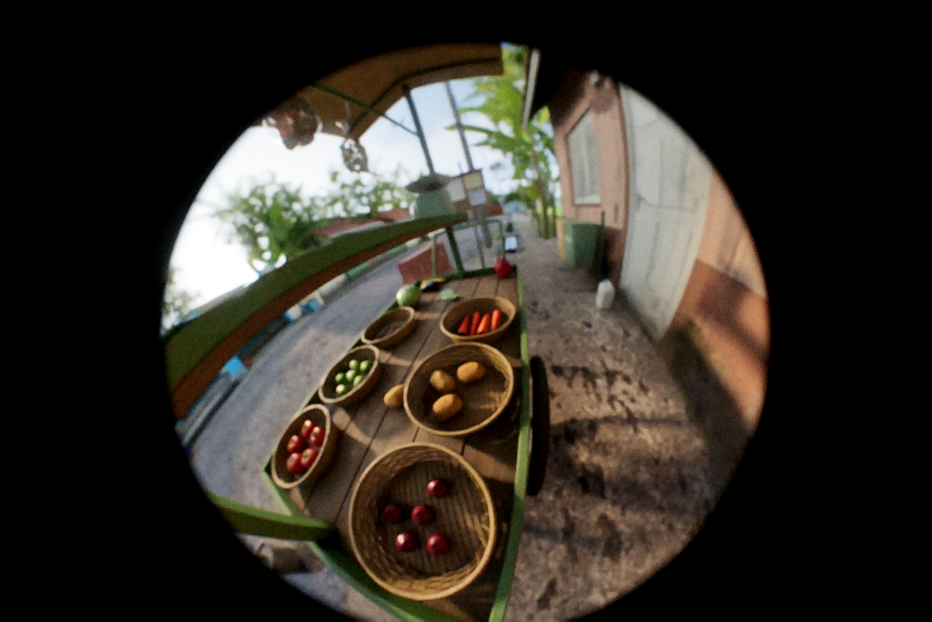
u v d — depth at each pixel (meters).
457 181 2.037
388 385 0.507
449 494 0.246
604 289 1.310
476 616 0.075
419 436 0.356
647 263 0.943
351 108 0.354
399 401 0.414
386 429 0.385
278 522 0.107
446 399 0.368
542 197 3.364
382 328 0.814
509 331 0.569
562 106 0.996
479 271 1.054
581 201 1.859
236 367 2.565
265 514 0.102
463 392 0.427
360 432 0.389
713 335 0.405
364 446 0.354
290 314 5.204
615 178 0.906
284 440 0.341
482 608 0.085
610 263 1.465
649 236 0.834
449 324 0.642
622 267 1.321
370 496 0.235
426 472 0.286
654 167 0.501
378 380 0.530
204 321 0.056
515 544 0.141
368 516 0.222
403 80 0.311
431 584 0.112
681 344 0.641
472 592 0.109
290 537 0.109
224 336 0.073
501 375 0.422
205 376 0.055
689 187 0.338
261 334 4.300
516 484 0.210
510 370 0.368
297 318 5.542
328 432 0.335
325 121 0.344
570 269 2.332
